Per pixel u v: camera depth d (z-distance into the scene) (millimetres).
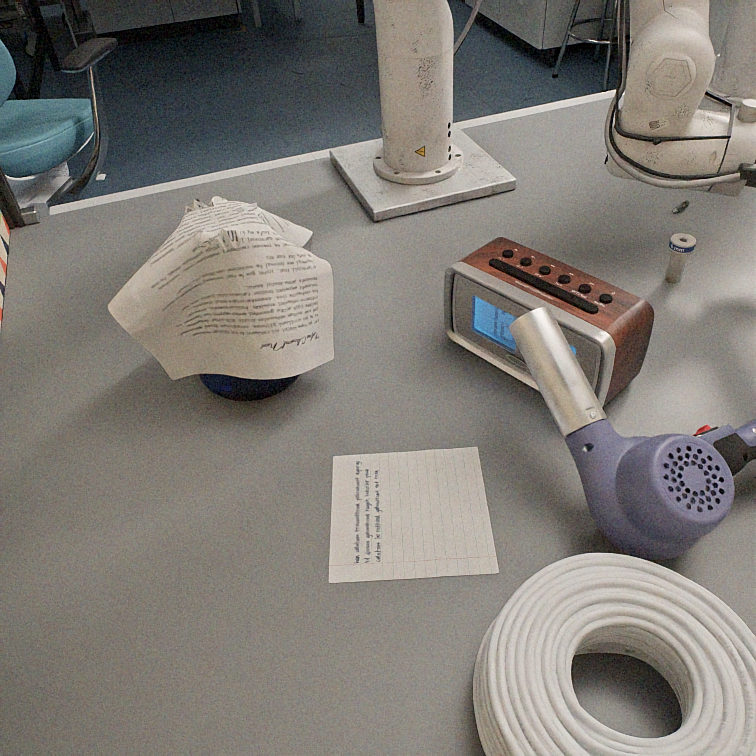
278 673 459
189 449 613
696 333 688
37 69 3082
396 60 833
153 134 3020
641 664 450
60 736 438
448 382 657
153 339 606
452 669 455
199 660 469
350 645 471
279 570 517
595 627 416
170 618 493
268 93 3300
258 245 566
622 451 492
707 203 870
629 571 440
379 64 862
